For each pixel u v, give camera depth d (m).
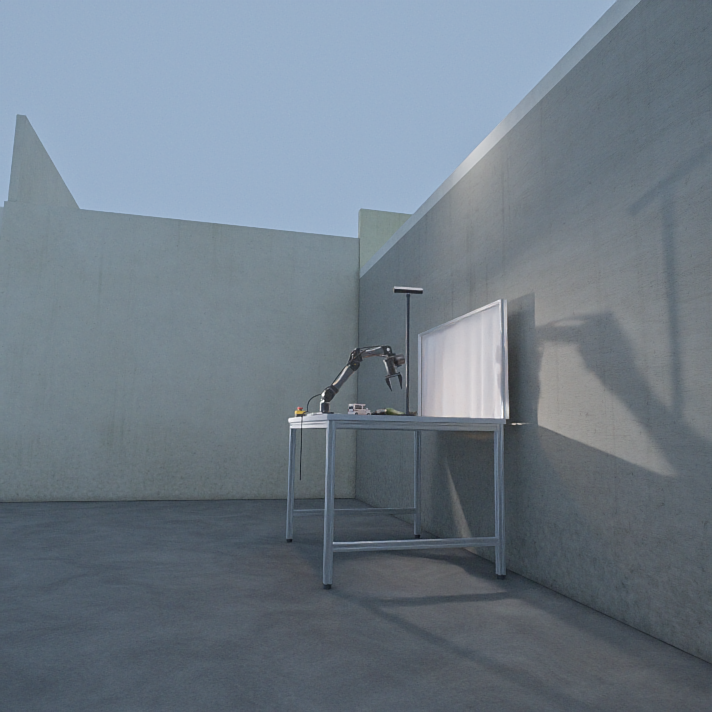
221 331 6.850
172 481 6.501
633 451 2.481
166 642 2.171
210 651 2.091
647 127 2.499
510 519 3.443
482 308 3.643
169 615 2.485
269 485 6.765
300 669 1.947
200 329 6.791
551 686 1.850
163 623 2.382
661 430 2.334
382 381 6.143
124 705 1.672
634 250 2.538
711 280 2.136
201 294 6.845
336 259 7.329
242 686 1.810
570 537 2.874
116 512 5.479
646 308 2.449
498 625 2.433
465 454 4.086
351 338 7.247
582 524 2.788
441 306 4.657
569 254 3.004
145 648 2.108
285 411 6.922
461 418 3.250
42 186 7.461
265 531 4.595
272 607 2.624
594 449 2.731
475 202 4.138
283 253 7.163
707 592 2.083
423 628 2.378
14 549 3.756
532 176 3.400
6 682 1.808
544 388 3.165
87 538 4.172
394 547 3.063
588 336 2.817
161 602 2.669
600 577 2.644
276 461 6.821
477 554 3.831
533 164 3.396
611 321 2.660
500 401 3.418
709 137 2.178
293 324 7.081
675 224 2.318
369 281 6.871
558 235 3.109
